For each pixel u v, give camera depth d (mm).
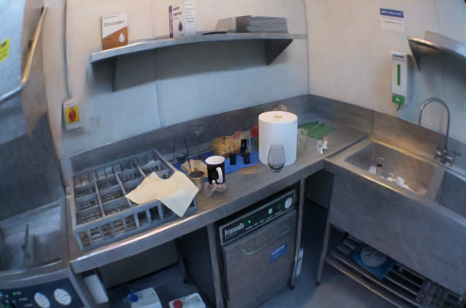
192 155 1533
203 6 1434
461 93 924
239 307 1388
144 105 1403
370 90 1608
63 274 670
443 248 747
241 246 1202
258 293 1451
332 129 1779
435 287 882
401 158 1378
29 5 481
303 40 1958
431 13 950
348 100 1801
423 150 1297
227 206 1050
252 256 1267
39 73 823
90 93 1204
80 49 1103
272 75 1862
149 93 1402
